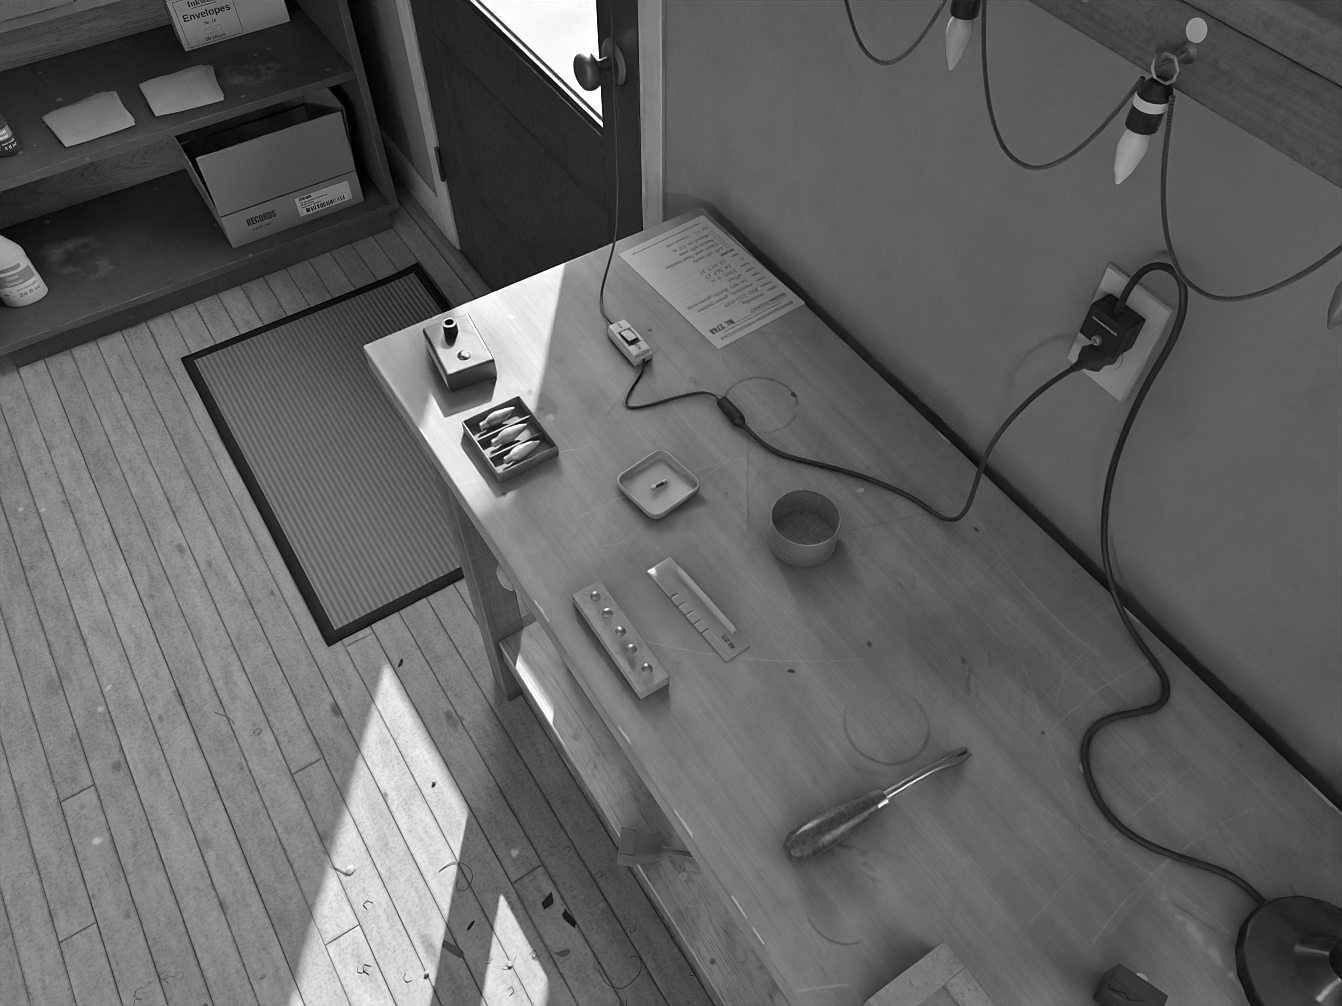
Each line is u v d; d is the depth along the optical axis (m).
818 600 1.036
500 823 1.756
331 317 2.485
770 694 0.973
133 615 1.994
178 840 1.734
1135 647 1.007
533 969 1.618
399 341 1.250
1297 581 0.866
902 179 1.065
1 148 2.088
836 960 0.833
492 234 2.350
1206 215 0.786
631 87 1.474
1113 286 0.885
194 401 2.327
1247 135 0.730
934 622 1.022
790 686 0.979
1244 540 0.894
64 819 1.755
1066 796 0.916
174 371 2.382
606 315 1.270
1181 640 1.017
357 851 1.726
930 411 1.205
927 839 0.892
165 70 2.303
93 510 2.143
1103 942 0.843
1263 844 0.892
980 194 0.979
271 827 1.749
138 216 2.559
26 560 2.068
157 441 2.256
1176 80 0.536
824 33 1.067
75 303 2.370
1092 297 0.918
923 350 1.164
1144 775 0.928
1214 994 0.820
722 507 1.104
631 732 0.949
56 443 2.250
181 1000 1.587
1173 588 0.994
